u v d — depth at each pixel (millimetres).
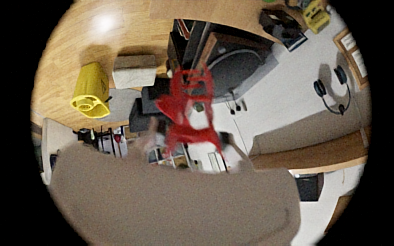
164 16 187
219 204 54
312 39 279
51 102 671
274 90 579
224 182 66
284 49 441
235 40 355
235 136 1026
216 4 187
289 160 402
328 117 307
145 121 1831
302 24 242
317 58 296
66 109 1013
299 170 285
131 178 50
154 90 1363
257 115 744
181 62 707
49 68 363
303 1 103
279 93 552
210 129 88
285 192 68
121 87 991
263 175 77
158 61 1198
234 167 94
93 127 2003
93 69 730
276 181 74
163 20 734
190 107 139
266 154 684
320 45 255
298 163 326
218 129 1294
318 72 314
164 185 54
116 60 820
